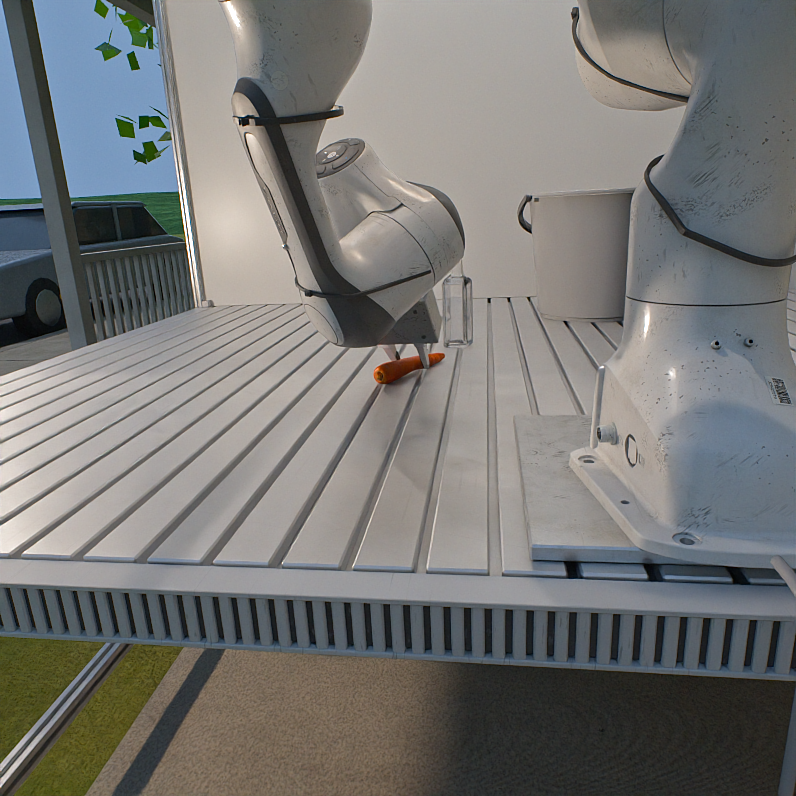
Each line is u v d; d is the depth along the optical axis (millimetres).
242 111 482
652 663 372
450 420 728
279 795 1178
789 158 388
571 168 1482
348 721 1341
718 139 389
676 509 397
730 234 409
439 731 1304
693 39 388
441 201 601
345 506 501
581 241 1157
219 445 651
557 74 1428
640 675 1429
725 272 417
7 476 597
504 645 383
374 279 572
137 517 500
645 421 428
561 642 376
